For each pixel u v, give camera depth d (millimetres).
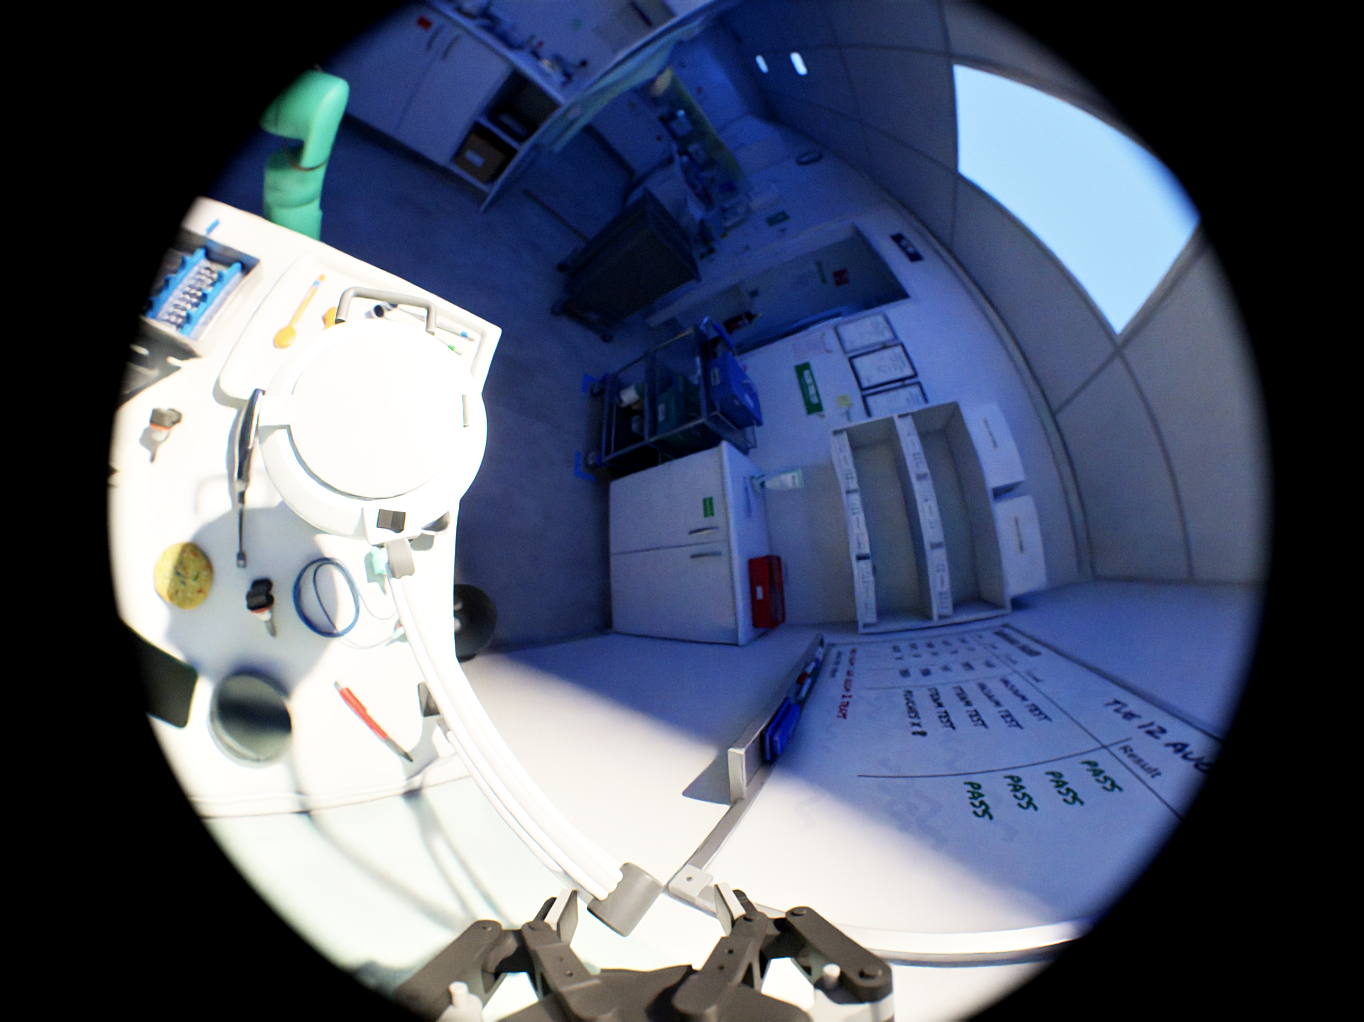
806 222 1647
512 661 825
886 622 933
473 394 175
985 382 955
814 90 949
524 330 1354
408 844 96
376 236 572
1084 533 618
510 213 1225
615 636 1333
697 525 1237
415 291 260
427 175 679
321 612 159
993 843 76
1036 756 134
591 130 2032
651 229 1079
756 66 1245
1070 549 654
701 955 62
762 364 1682
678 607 1218
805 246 1692
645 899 66
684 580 1225
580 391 1685
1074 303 399
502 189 1115
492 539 1097
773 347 1649
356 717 154
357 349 96
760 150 1840
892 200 1226
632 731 441
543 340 1469
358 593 198
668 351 2760
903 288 1228
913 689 420
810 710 448
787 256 1801
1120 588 363
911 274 1187
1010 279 680
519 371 1317
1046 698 209
